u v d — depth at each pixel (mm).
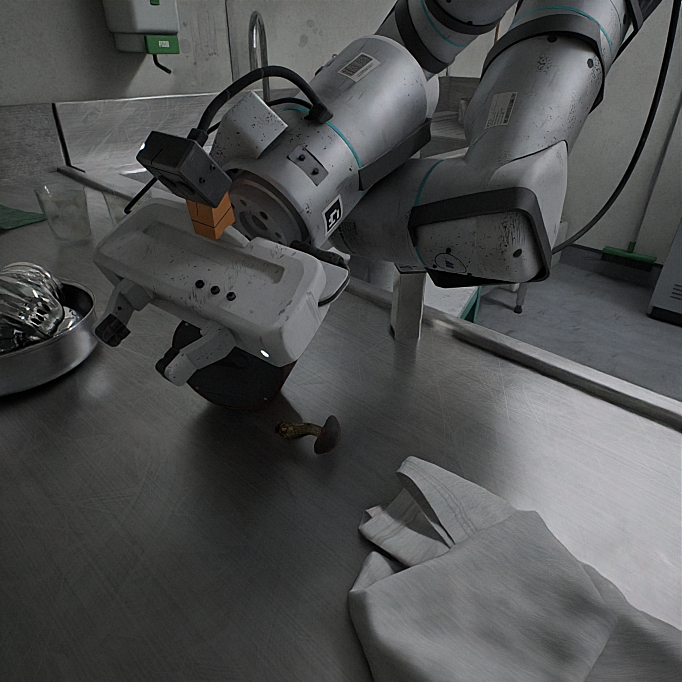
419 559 347
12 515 393
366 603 310
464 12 652
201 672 298
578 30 441
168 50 1305
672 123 2454
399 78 429
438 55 716
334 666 301
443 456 451
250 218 413
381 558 354
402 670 280
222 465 439
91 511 396
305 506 401
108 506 400
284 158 376
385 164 432
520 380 553
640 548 373
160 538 375
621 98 2621
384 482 424
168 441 464
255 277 351
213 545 370
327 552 366
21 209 1062
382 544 360
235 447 458
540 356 573
